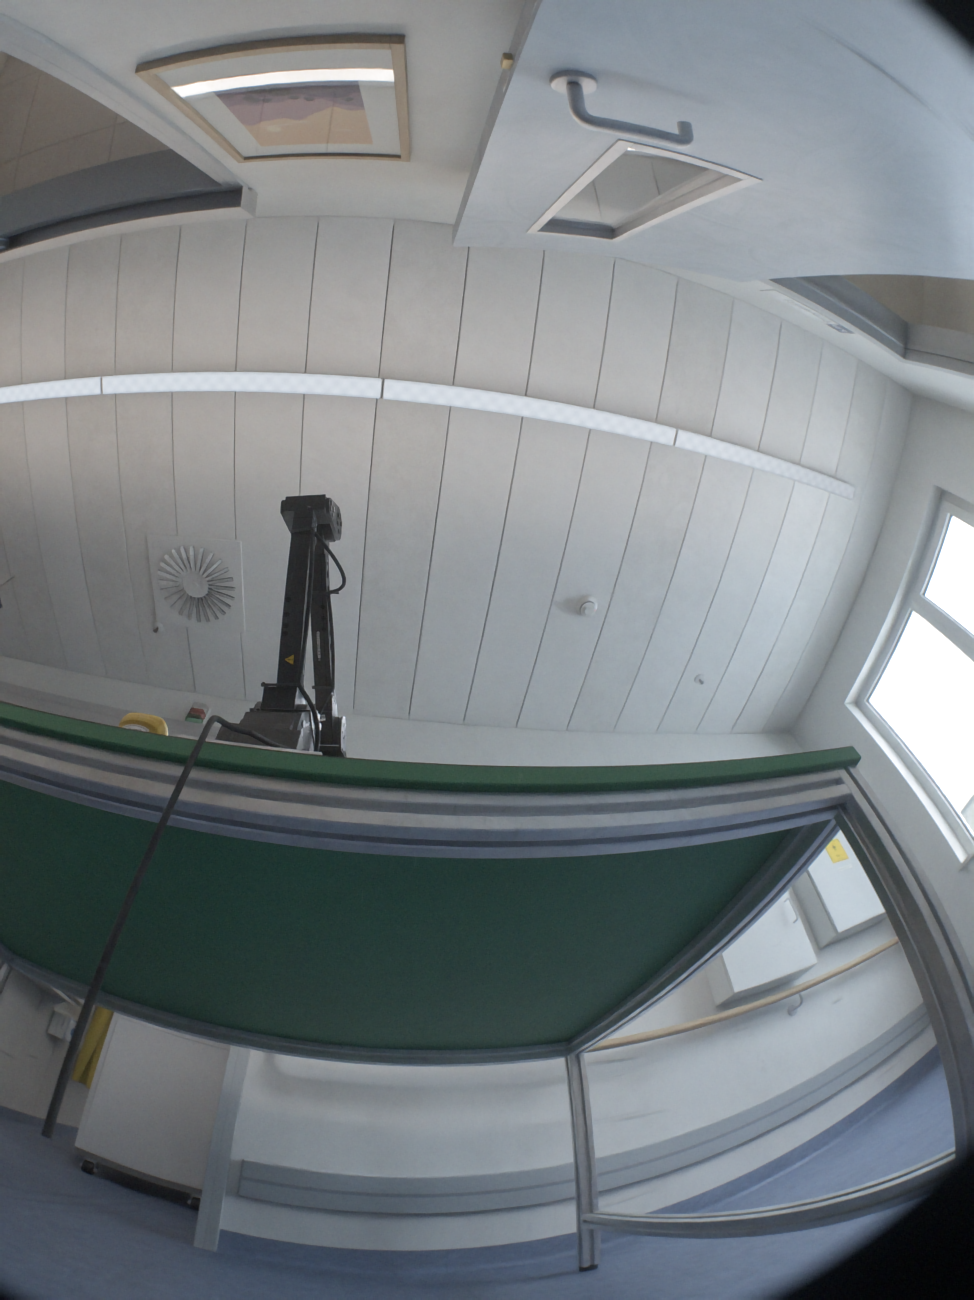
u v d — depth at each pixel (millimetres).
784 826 421
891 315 1096
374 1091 1029
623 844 420
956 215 192
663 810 420
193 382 1871
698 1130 735
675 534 2140
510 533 2188
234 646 2531
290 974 714
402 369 1885
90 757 441
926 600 1695
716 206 609
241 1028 989
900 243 393
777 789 431
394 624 2426
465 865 511
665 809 433
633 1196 571
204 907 605
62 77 370
